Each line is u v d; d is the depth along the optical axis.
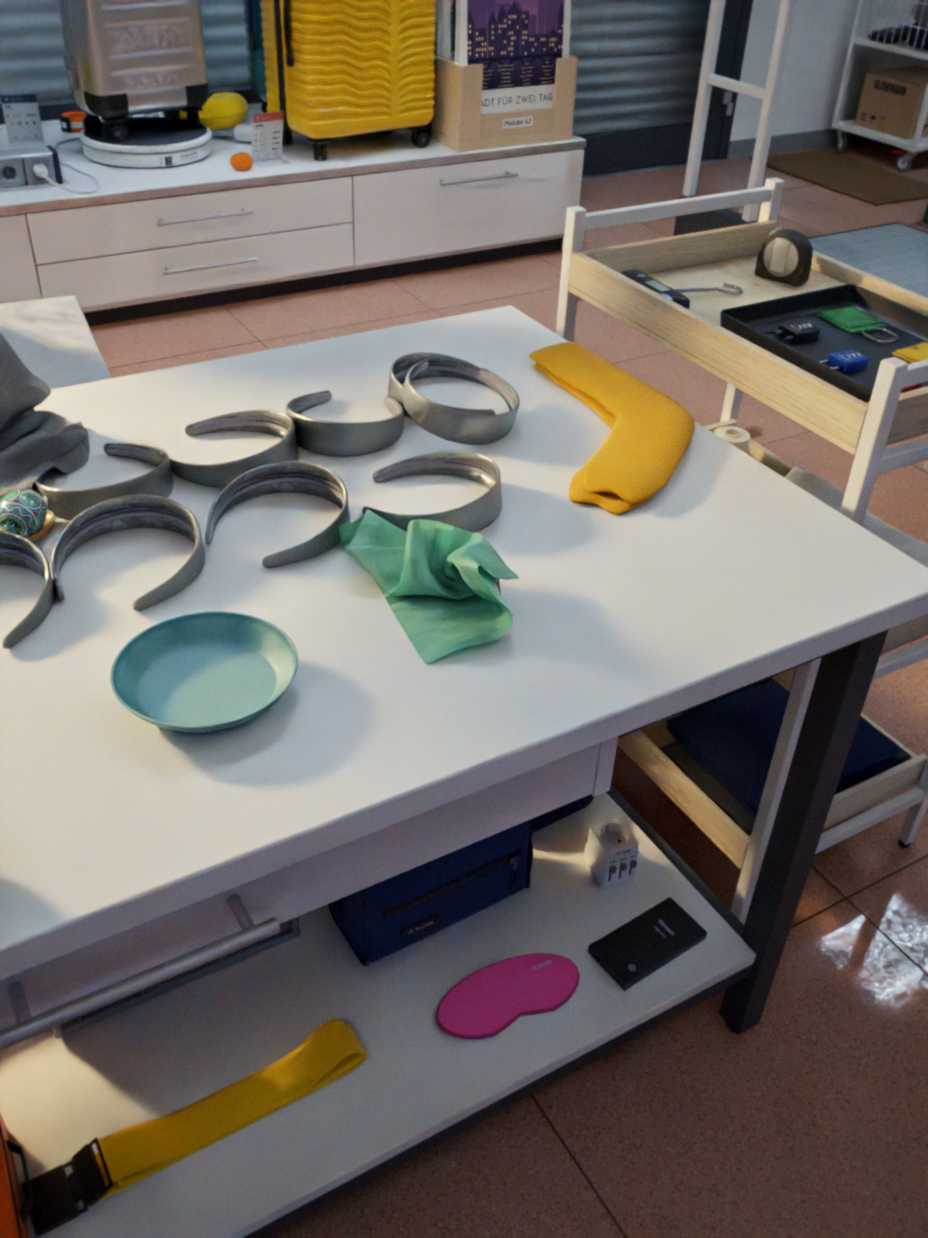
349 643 0.957
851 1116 1.421
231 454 1.222
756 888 1.364
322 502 1.146
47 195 3.125
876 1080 1.463
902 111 5.177
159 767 0.828
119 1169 1.130
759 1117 1.415
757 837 1.518
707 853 1.770
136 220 3.240
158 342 3.318
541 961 1.366
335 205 3.526
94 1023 1.290
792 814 1.263
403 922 1.336
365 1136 1.192
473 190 3.746
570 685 0.922
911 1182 1.355
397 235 3.692
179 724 0.861
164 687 0.895
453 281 3.824
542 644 0.966
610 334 3.491
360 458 1.224
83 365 1.562
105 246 3.235
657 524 1.134
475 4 3.469
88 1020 1.270
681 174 5.044
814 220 4.545
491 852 1.366
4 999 0.774
